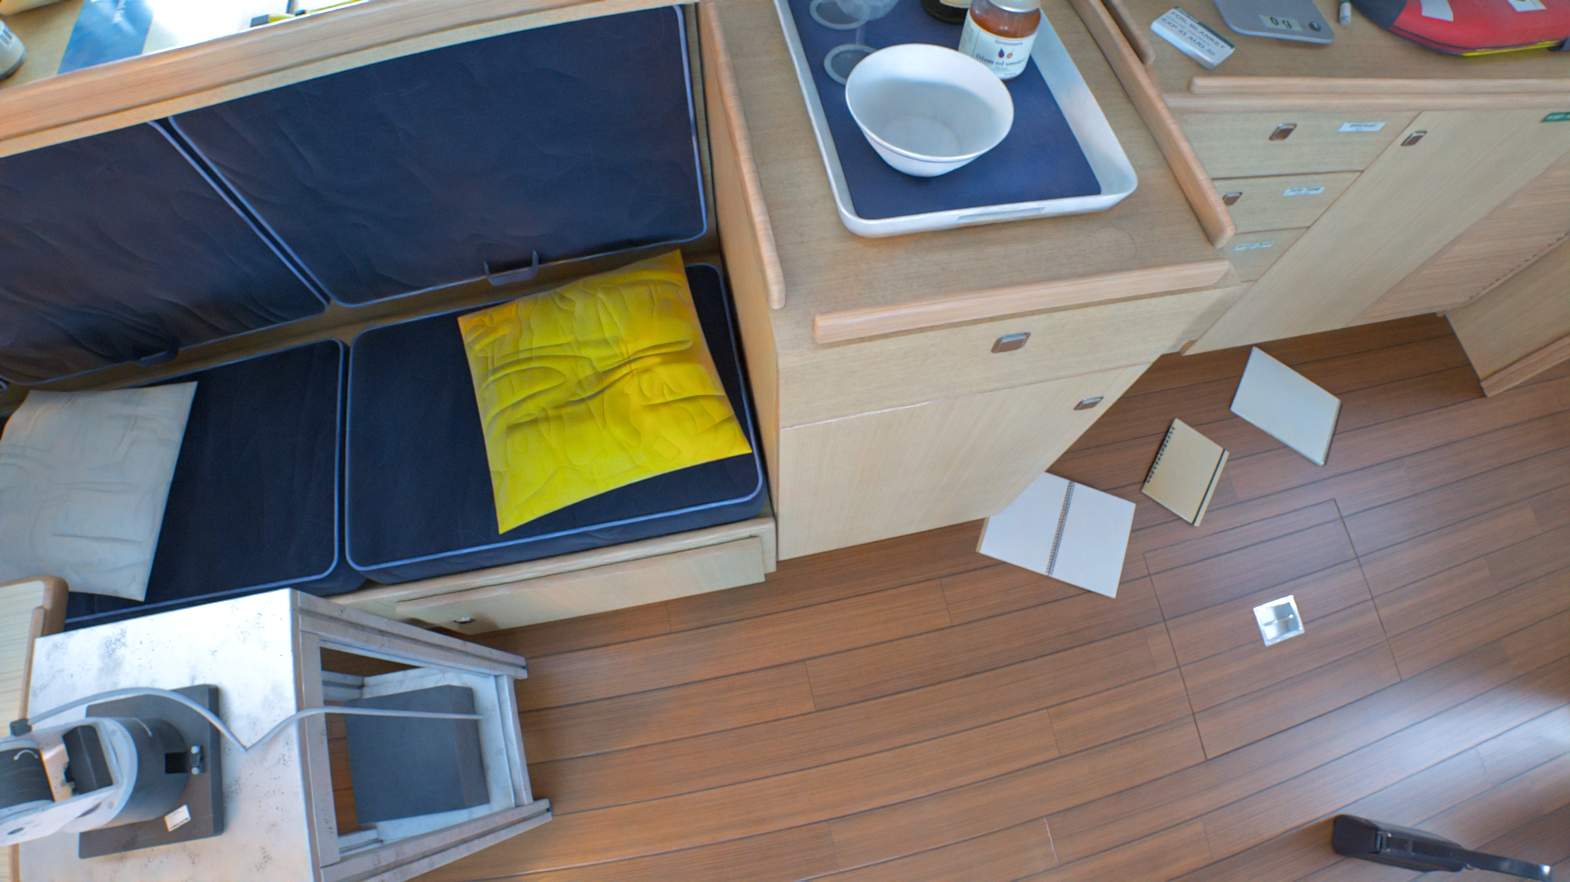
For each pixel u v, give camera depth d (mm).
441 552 976
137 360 974
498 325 1008
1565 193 1174
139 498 888
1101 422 1589
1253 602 1454
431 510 988
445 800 1010
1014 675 1379
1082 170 683
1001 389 784
